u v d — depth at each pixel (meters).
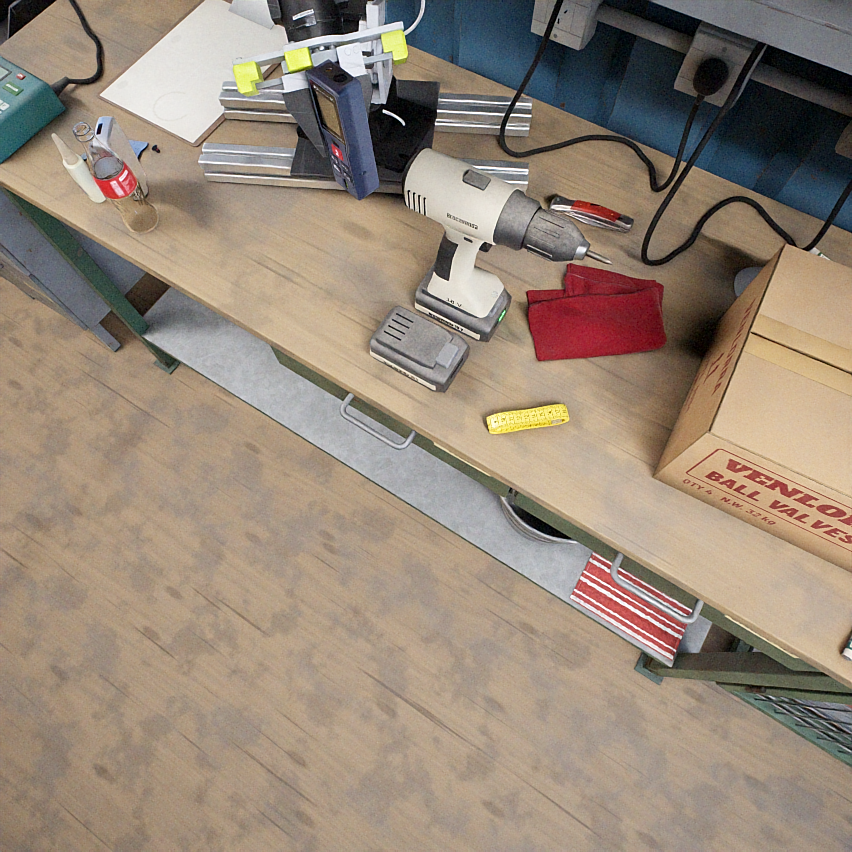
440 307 0.794
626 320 0.803
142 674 1.515
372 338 0.778
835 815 1.365
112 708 1.488
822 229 0.804
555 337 0.811
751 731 1.432
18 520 1.672
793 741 1.422
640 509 0.729
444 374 0.758
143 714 1.481
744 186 0.949
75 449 1.746
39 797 1.421
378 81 0.834
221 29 1.061
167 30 1.066
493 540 1.417
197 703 1.487
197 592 1.586
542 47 0.784
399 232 0.892
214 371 1.603
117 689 1.504
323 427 1.535
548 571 1.387
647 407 0.778
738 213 0.888
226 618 1.560
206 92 1.005
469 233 0.631
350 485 1.683
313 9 0.527
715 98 0.779
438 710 1.467
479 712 1.463
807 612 0.680
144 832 1.389
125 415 1.782
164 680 1.509
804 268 0.656
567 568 1.388
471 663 1.504
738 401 0.600
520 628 1.531
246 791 1.414
